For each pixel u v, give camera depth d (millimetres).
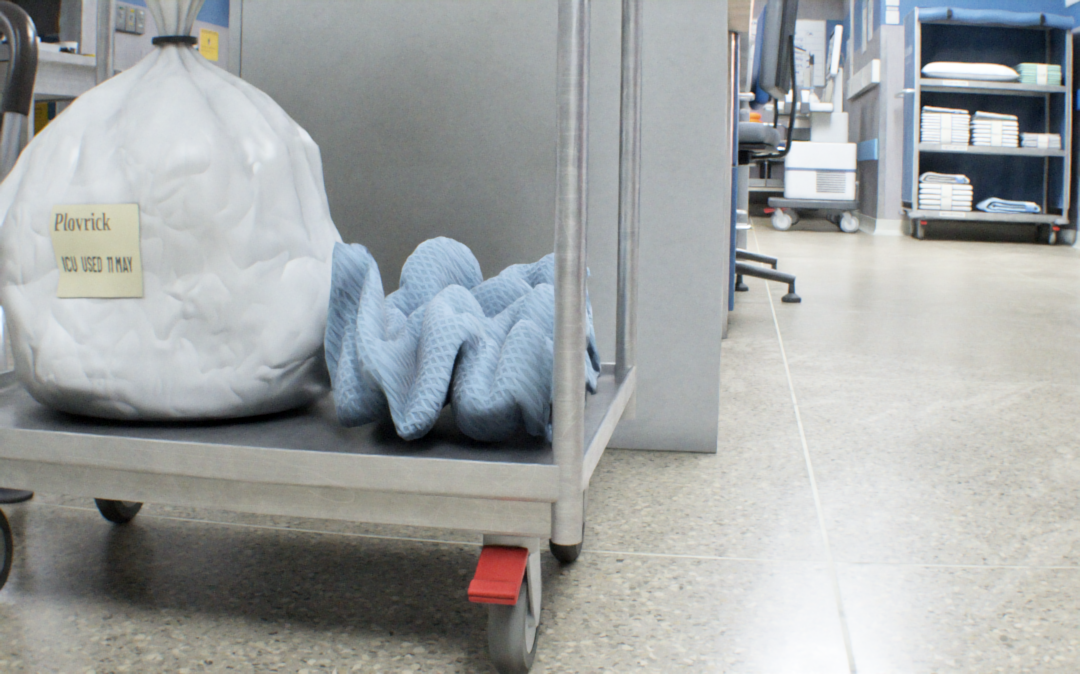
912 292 3912
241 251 930
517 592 806
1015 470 1528
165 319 931
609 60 1580
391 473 815
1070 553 1174
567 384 787
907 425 1815
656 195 1594
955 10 6838
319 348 976
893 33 7564
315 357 977
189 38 1014
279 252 961
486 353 889
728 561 1173
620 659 929
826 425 1815
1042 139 6969
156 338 931
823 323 3055
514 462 877
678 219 1594
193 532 1226
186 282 927
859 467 1553
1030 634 960
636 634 982
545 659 928
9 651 881
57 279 924
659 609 1041
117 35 6634
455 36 1608
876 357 2497
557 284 782
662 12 1561
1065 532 1247
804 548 1213
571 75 760
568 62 759
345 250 903
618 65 1579
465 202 1636
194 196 906
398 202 1650
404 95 1629
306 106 1653
